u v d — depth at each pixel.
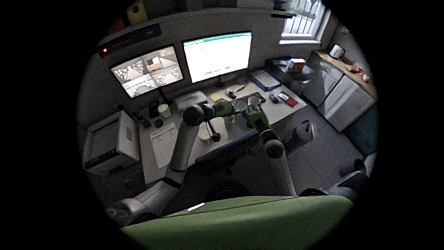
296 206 0.083
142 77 0.642
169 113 0.866
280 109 0.926
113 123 0.674
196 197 1.145
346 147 1.449
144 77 0.650
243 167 1.350
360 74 1.191
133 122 0.808
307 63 1.681
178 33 0.660
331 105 1.564
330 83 1.452
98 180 0.663
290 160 1.386
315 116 1.824
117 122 0.680
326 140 1.540
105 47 0.335
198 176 1.283
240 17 0.750
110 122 0.656
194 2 0.388
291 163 1.362
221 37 0.703
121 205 0.161
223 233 0.070
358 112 1.186
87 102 0.601
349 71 1.170
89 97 0.591
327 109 1.656
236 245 0.064
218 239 0.067
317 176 1.239
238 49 0.837
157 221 0.083
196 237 0.067
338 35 1.315
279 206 0.088
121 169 0.598
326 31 1.269
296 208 0.081
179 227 0.074
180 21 0.605
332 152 1.418
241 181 1.254
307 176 1.251
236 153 0.644
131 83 0.627
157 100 0.974
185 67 0.882
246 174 1.301
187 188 1.198
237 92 1.045
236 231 0.071
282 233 0.067
